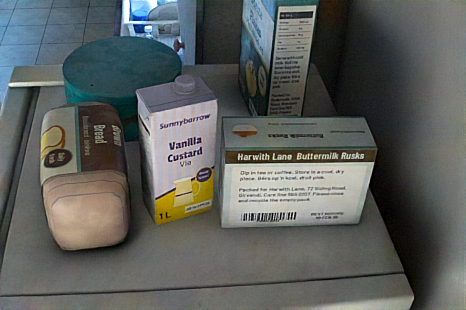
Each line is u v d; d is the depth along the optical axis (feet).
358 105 4.025
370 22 3.731
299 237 2.798
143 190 2.850
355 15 4.002
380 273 2.657
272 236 2.793
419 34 3.039
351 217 2.850
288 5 2.829
